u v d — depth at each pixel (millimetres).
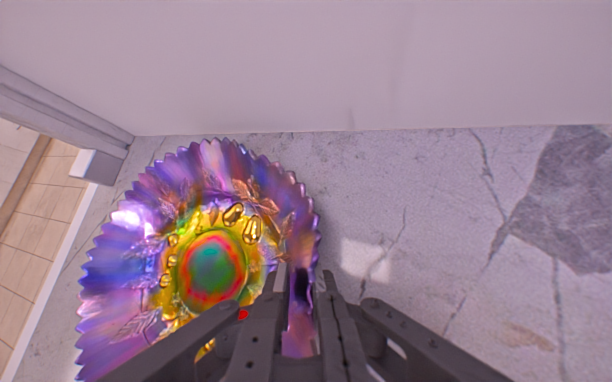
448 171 158
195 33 129
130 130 298
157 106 221
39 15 138
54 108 237
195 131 261
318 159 199
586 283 118
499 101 134
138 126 279
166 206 214
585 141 137
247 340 70
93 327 179
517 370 117
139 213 212
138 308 194
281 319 101
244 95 177
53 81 212
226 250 188
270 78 153
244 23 117
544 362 115
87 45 156
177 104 210
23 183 2155
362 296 153
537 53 104
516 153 147
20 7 135
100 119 274
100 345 173
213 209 205
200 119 230
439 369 65
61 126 242
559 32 94
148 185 206
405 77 131
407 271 149
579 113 132
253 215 187
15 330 1549
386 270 153
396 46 113
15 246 1898
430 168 163
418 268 147
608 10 84
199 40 133
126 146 314
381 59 122
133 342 178
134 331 183
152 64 162
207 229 202
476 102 139
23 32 155
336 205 180
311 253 125
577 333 114
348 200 178
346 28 109
